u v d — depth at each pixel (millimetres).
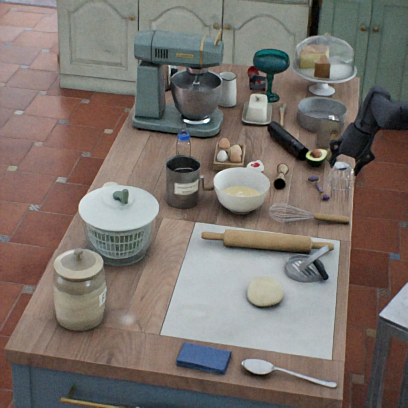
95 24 6074
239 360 2588
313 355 2617
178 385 2546
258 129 3793
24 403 2712
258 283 2816
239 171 3315
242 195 3270
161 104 3758
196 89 3831
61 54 6212
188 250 3037
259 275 2933
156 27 6009
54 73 6550
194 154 3594
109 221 2857
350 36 5713
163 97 3789
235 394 2525
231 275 2928
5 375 3909
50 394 2684
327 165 3556
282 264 2988
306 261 2870
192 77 3813
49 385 2669
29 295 4381
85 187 5238
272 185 3413
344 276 2944
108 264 2950
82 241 3060
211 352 2593
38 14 7526
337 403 2478
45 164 5445
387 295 4479
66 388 2663
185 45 3605
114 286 2858
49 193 5169
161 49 3617
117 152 3585
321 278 2931
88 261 2628
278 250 3045
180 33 3653
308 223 3202
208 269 2951
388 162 5611
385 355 3013
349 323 4286
